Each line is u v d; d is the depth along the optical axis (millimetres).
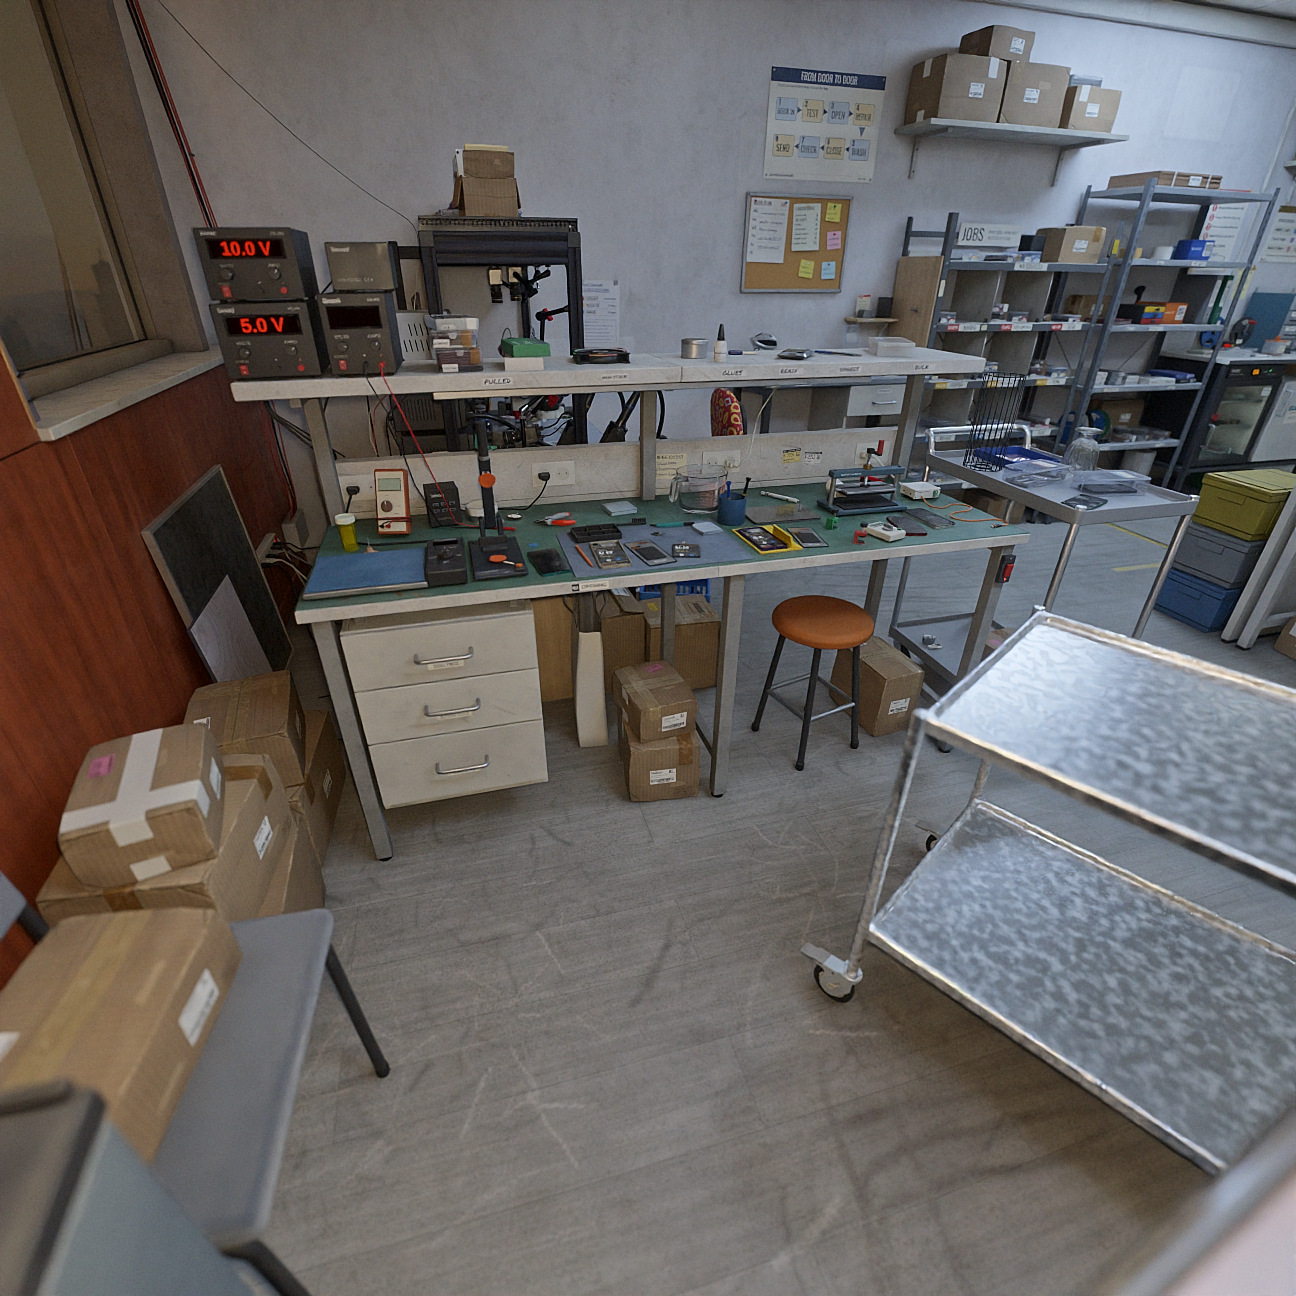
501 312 3141
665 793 1956
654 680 1956
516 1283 1021
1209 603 2842
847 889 1688
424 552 1576
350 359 1445
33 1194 410
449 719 1588
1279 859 801
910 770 1081
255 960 975
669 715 1865
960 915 1334
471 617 1498
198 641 1858
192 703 1667
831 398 3484
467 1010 1408
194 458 2156
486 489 1575
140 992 805
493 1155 1174
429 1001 1425
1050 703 1094
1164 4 3187
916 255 3482
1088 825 1881
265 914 1298
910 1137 1199
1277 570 2592
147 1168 521
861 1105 1247
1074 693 1120
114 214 2341
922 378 2045
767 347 3370
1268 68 3517
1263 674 2592
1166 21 3228
